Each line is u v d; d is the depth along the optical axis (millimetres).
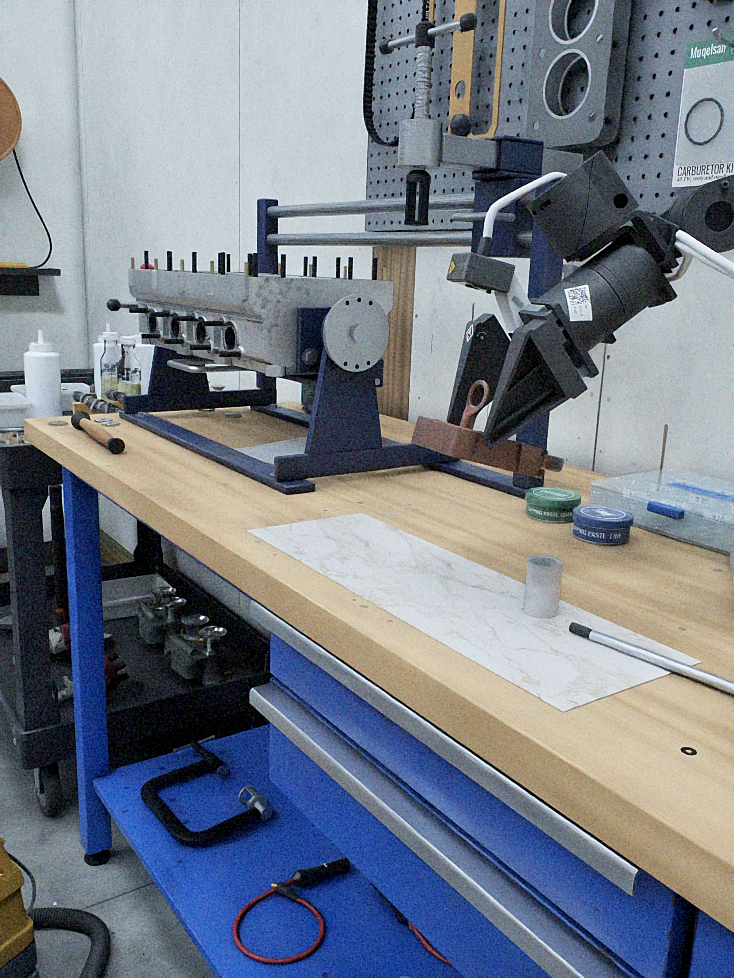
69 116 3147
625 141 1224
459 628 734
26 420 1581
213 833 1534
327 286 1199
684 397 1214
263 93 2065
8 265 3049
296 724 868
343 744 835
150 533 2817
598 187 719
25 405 2142
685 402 1213
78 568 1609
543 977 642
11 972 1371
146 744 2220
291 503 1099
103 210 3054
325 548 927
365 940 1334
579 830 558
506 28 1384
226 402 1716
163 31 2486
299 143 1959
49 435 1461
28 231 3154
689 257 736
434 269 1623
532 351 696
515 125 1391
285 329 1177
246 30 2099
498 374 794
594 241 725
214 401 1701
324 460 1185
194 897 1410
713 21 1097
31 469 1679
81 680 1661
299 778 928
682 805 501
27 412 2171
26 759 1805
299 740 856
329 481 1217
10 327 3191
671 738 573
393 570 868
